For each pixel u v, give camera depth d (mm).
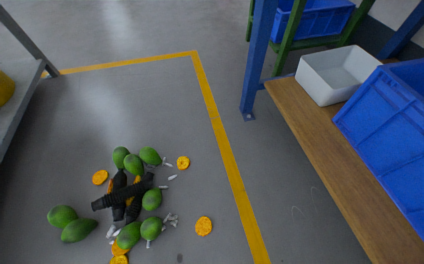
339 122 601
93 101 960
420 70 482
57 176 723
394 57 860
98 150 791
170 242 595
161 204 663
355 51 747
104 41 1301
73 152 785
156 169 742
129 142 815
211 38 1329
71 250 582
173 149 795
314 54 709
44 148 796
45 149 793
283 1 1068
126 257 564
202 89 1016
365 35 1002
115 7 1628
